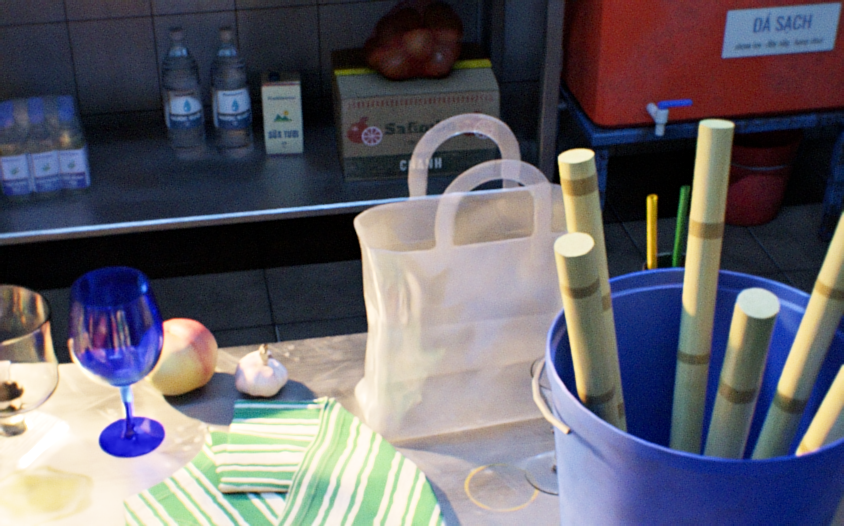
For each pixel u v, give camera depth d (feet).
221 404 4.768
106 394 4.819
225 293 10.173
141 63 10.796
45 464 4.492
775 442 3.853
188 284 10.281
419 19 9.767
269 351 5.043
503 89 11.520
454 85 9.905
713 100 9.867
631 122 9.840
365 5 10.884
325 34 10.954
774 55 9.755
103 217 9.683
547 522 4.250
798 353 3.737
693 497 3.333
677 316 4.023
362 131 9.914
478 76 10.044
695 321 3.896
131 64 10.785
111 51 10.697
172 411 4.734
